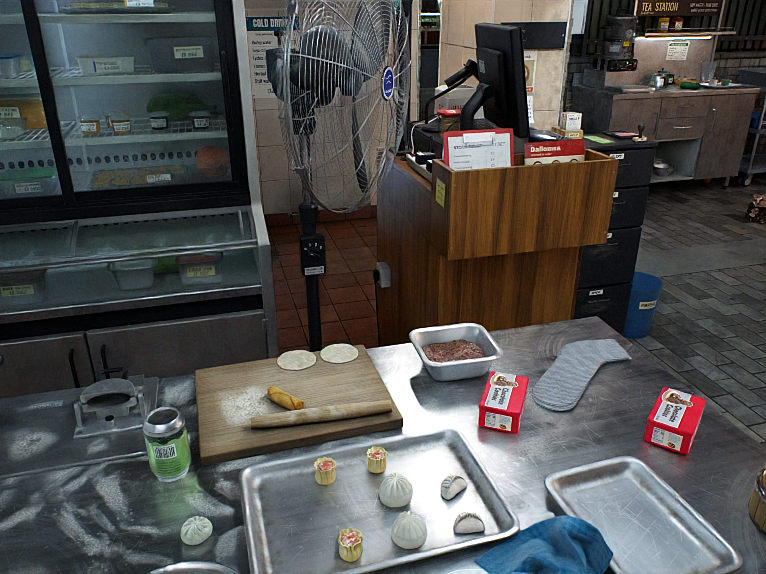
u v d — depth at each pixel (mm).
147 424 1020
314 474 1074
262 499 1021
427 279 2174
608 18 5046
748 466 1091
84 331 2271
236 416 1185
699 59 5643
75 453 1114
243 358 2461
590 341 1470
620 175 2729
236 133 2374
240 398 1236
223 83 2293
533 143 2050
